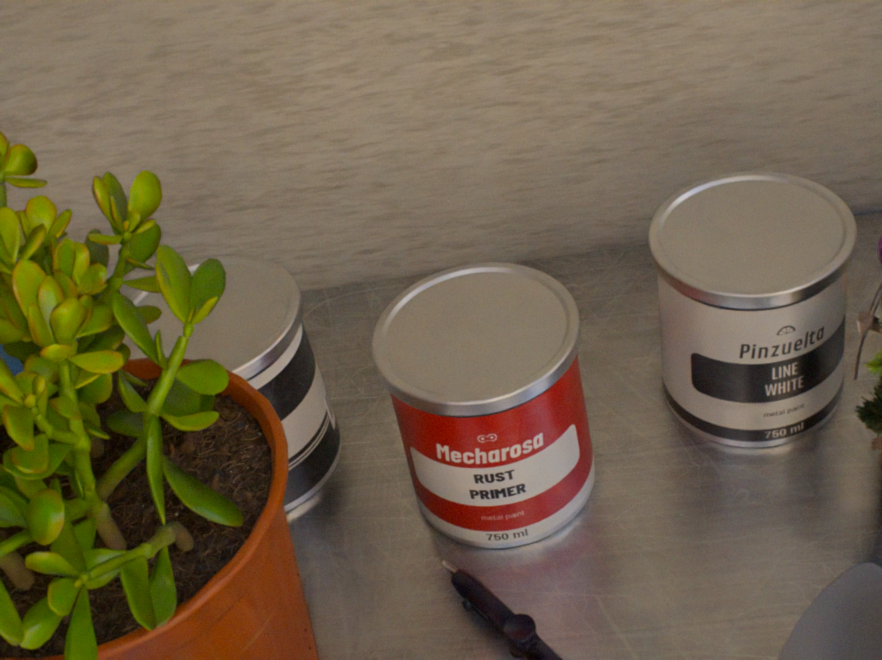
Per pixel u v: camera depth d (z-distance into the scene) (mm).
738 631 604
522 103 783
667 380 708
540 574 649
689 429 709
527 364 605
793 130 799
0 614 393
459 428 607
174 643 478
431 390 602
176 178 816
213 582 471
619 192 829
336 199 829
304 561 682
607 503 678
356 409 766
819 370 662
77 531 469
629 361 758
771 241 645
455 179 820
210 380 508
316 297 857
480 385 599
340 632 642
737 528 651
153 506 515
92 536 474
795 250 636
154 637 460
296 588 560
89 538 472
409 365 618
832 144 806
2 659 460
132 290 879
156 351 466
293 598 554
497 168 815
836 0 739
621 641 611
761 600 615
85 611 421
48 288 431
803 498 658
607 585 637
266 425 534
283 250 857
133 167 810
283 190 824
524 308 637
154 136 795
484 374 604
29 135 793
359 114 786
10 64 759
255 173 815
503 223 845
